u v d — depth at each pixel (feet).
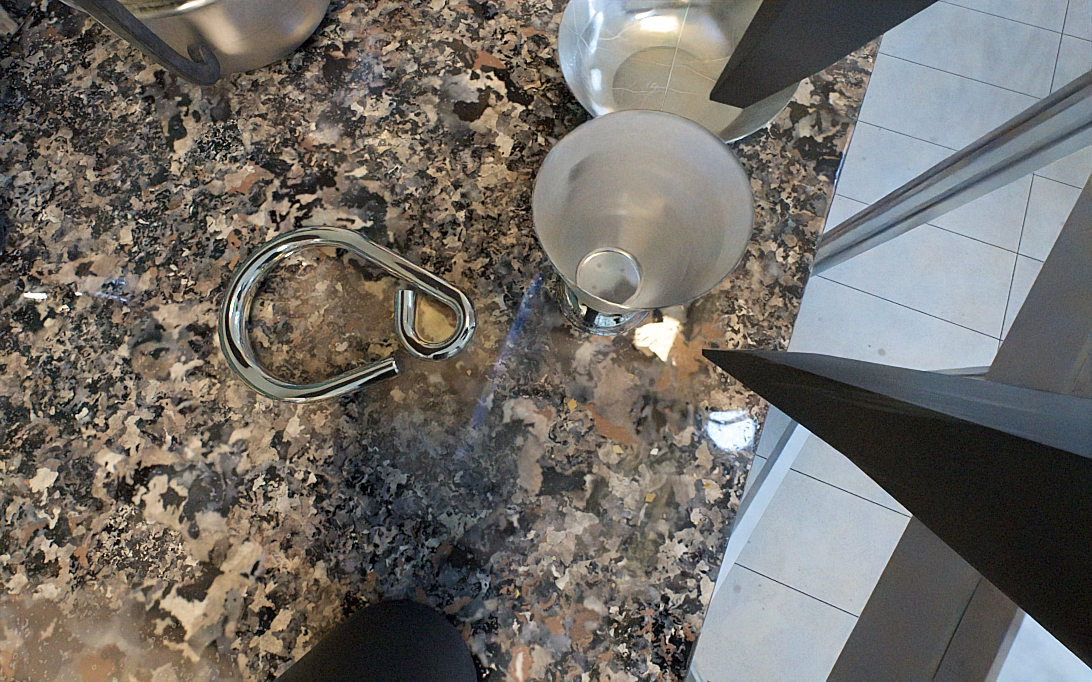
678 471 0.460
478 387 0.487
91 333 0.517
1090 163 3.678
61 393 0.502
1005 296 3.448
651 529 0.448
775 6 0.196
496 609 0.436
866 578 3.036
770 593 3.036
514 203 0.536
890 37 4.027
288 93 0.584
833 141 0.540
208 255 0.534
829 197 0.524
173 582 0.452
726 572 2.669
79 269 0.536
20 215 0.556
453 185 0.545
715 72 0.544
